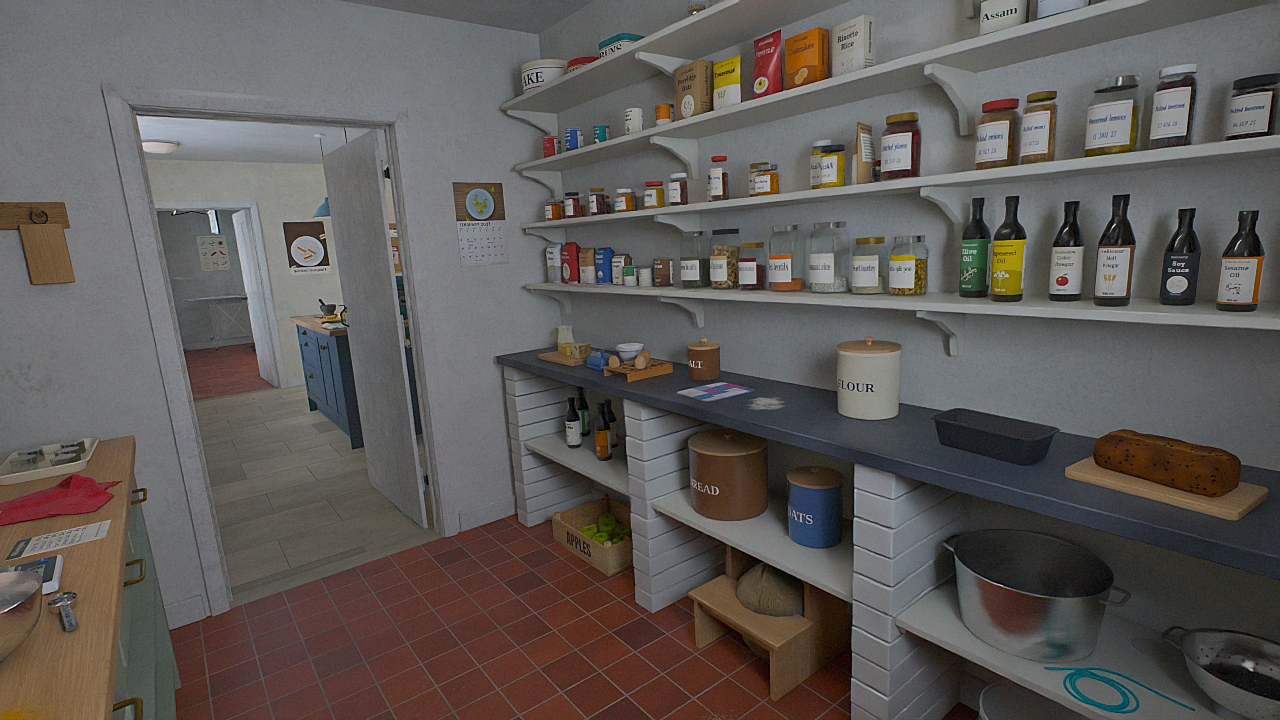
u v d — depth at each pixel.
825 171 1.742
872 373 1.705
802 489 1.906
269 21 2.460
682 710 1.917
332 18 2.591
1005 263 1.427
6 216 2.069
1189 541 1.035
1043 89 1.475
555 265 3.100
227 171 6.539
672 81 2.451
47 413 2.203
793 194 1.786
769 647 1.939
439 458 3.092
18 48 2.052
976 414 1.528
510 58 3.080
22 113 2.076
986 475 1.315
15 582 0.937
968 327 1.701
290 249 6.977
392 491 3.588
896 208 1.809
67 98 2.137
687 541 2.501
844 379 1.760
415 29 2.794
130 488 1.583
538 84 2.756
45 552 1.204
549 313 3.388
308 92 2.571
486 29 2.990
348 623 2.471
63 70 2.123
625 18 2.610
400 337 3.063
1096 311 1.253
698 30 1.995
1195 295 1.240
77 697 0.789
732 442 2.194
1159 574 1.448
